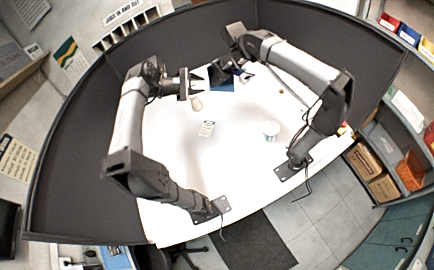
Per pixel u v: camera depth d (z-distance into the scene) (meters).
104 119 0.477
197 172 0.614
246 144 0.680
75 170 0.207
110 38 0.560
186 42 0.860
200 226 0.484
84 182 0.235
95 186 0.287
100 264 0.220
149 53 0.750
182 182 0.588
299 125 0.723
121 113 0.184
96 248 0.280
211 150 0.672
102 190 0.319
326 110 0.245
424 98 0.463
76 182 0.195
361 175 1.107
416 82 0.486
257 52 0.305
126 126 0.175
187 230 0.471
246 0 0.781
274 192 0.557
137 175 0.162
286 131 0.708
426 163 0.541
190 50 0.931
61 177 0.133
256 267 0.867
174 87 0.353
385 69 0.359
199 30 0.836
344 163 1.335
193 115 0.799
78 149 0.250
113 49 0.528
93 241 0.144
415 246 0.253
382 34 0.278
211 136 0.714
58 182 0.114
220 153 0.661
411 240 0.313
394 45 0.266
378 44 0.329
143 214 0.490
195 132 0.733
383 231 0.677
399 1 0.266
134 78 0.213
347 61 0.522
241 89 0.892
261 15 0.877
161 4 0.650
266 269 0.851
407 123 0.521
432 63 0.232
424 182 0.562
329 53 0.594
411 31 0.318
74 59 0.387
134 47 0.637
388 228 0.649
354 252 0.749
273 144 0.673
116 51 0.556
